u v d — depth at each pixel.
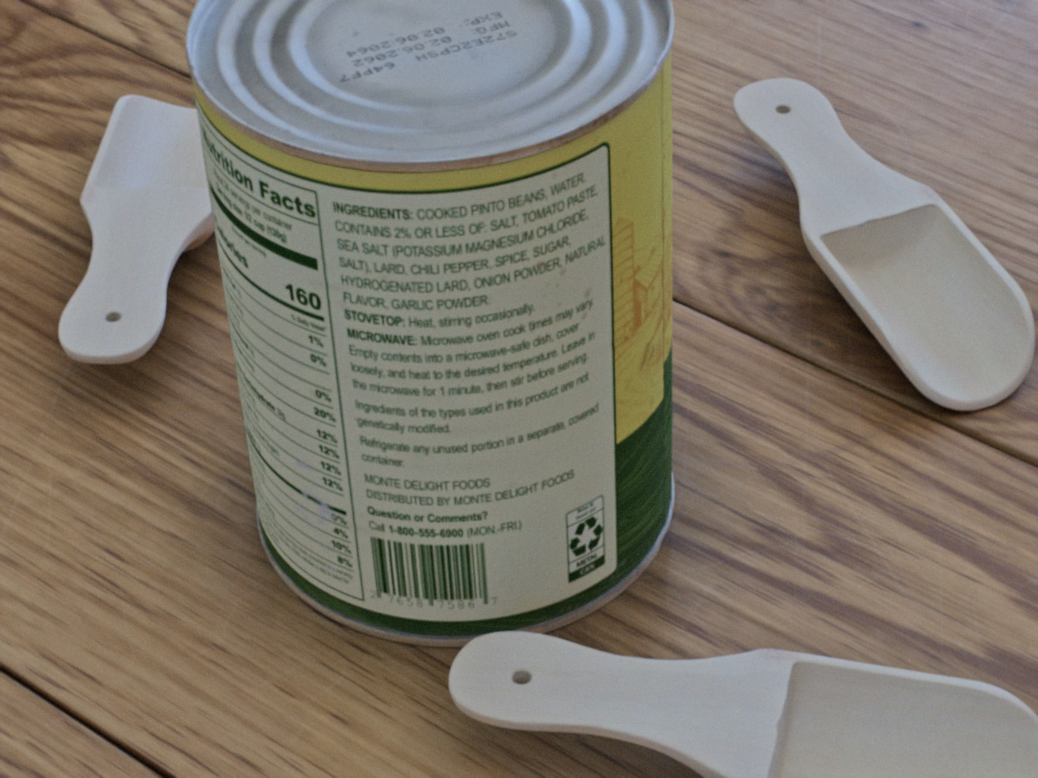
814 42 0.567
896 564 0.440
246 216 0.384
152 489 0.461
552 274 0.381
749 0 0.581
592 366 0.398
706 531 0.448
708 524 0.449
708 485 0.457
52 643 0.432
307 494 0.417
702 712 0.397
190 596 0.440
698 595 0.436
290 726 0.416
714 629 0.429
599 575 0.429
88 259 0.515
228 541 0.450
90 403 0.480
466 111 0.374
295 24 0.395
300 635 0.432
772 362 0.482
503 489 0.406
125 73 0.567
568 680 0.403
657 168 0.391
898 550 0.442
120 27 0.582
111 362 0.471
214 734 0.415
